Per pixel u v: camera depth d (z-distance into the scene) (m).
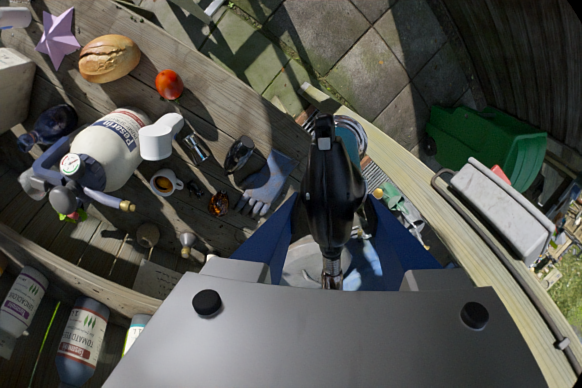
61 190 0.227
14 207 0.374
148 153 0.356
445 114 1.301
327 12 0.996
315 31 1.061
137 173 0.532
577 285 3.251
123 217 0.609
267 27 1.020
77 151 0.282
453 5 0.884
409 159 0.434
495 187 0.244
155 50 0.369
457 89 1.344
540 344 0.124
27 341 0.238
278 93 1.259
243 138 0.490
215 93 0.453
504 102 1.186
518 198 0.208
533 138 0.776
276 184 0.603
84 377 0.242
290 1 0.942
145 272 0.609
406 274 0.058
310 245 0.858
